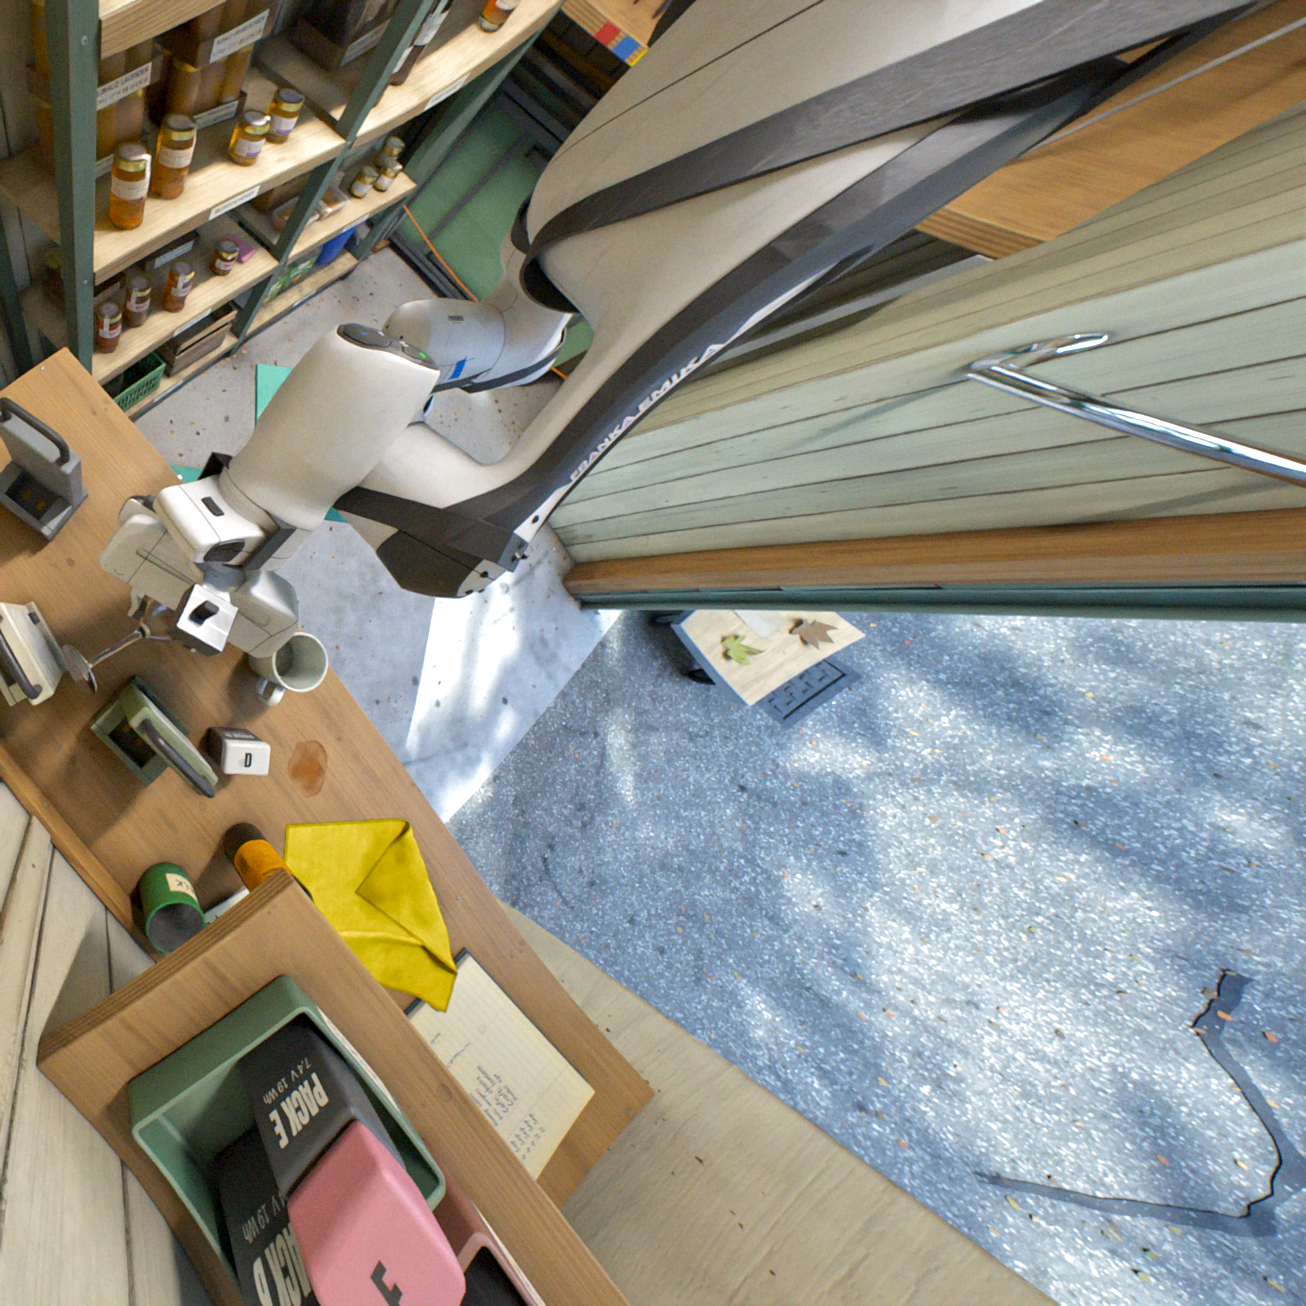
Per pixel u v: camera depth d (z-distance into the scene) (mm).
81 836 563
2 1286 143
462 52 756
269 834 564
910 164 125
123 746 558
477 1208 217
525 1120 501
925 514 867
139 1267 188
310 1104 178
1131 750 1460
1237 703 1483
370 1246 143
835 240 130
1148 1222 1312
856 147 128
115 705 535
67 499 547
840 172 129
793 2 134
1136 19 117
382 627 1488
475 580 225
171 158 605
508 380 426
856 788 1428
